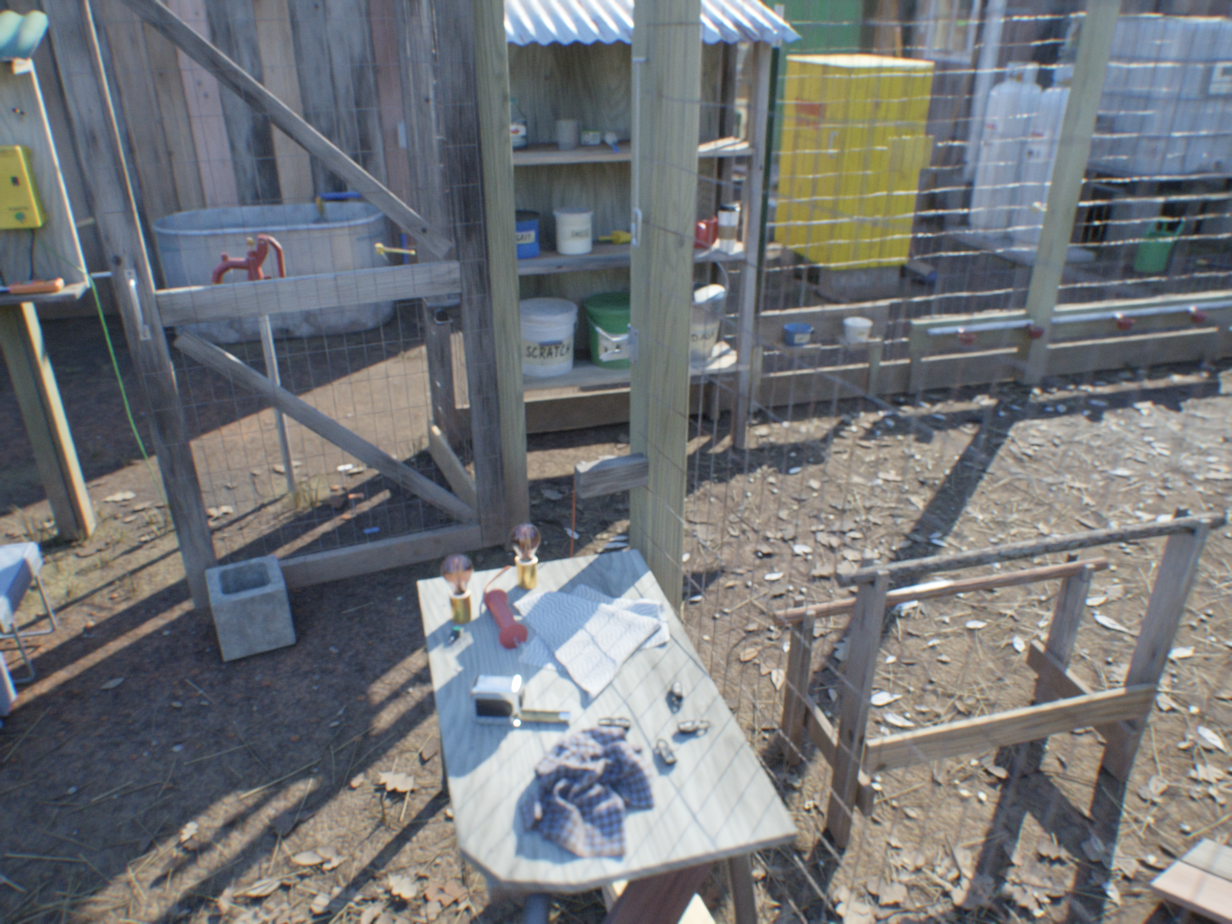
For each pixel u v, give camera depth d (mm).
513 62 3319
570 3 3178
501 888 1261
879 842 2045
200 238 4770
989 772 2230
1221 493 3477
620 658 1633
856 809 2128
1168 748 2301
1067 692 2286
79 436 3958
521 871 1253
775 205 7078
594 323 3581
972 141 7165
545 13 3116
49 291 2736
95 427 4040
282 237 4864
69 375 4605
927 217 7802
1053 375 4579
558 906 1895
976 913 1886
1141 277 6189
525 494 3058
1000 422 4073
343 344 4998
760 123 3277
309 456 3783
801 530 3249
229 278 4882
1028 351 4391
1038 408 4213
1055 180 4092
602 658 1639
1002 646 2653
